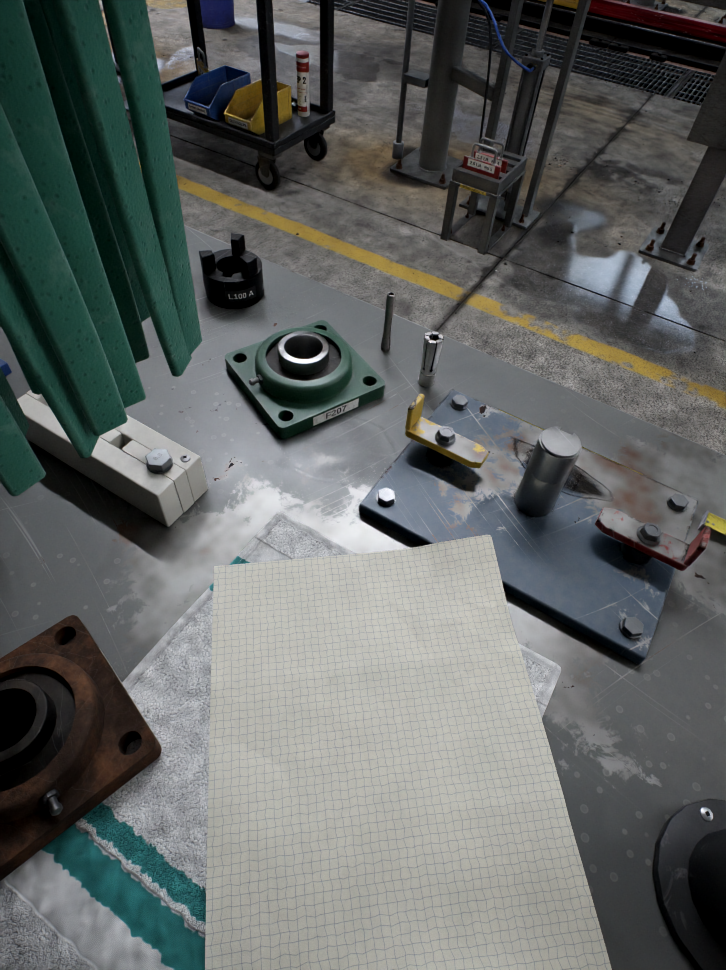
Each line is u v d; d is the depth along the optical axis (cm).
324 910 33.1
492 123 244.7
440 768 38.0
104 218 20.1
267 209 256.3
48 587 44.7
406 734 39.1
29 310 17.8
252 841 34.9
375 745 38.6
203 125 258.7
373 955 31.7
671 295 233.6
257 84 259.6
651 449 57.1
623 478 53.0
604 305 226.8
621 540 46.7
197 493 49.9
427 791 37.1
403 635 43.4
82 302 18.2
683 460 56.4
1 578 44.9
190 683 40.4
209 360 61.3
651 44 419.0
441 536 48.1
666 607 46.7
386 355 63.3
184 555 47.1
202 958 31.6
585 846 36.3
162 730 38.5
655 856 35.9
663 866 35.1
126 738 37.0
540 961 32.5
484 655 42.7
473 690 41.2
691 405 194.9
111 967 31.2
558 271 239.5
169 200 20.1
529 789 37.6
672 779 38.9
